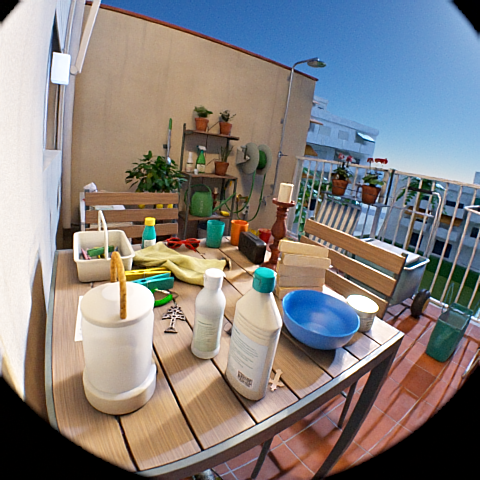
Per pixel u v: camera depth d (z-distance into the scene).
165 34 2.115
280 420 0.331
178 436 0.289
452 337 1.299
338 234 1.001
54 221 1.236
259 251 0.833
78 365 0.368
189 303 0.587
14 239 0.401
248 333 0.347
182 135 2.421
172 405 0.333
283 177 3.256
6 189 0.354
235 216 2.992
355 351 0.485
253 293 0.350
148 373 0.335
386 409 1.042
